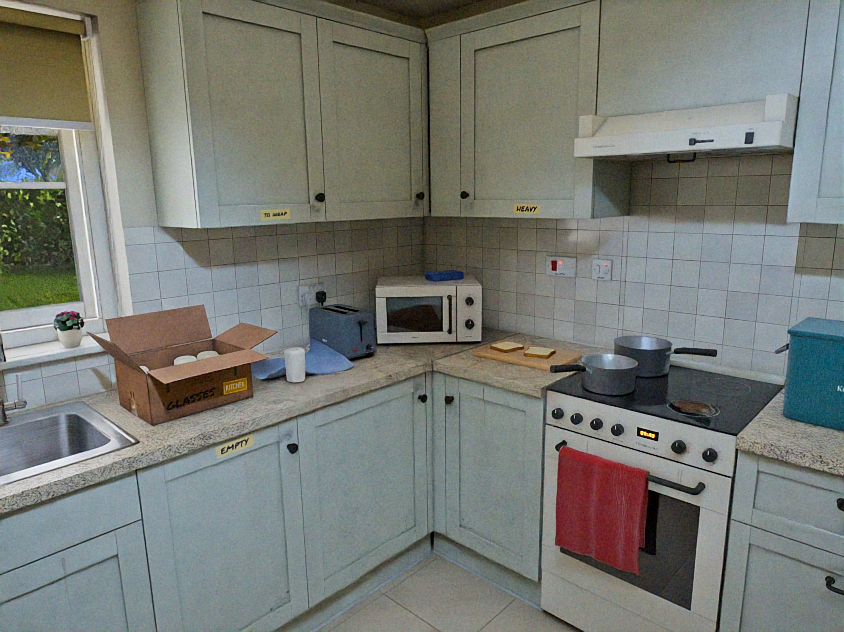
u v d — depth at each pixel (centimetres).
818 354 156.1
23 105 176.8
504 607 221.1
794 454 145.2
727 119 162.3
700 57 172.9
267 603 188.0
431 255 302.5
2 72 172.0
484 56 225.3
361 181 230.0
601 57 193.4
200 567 168.6
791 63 157.7
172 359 193.8
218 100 183.3
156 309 207.8
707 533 165.9
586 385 192.5
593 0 192.4
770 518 153.4
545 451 200.4
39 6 173.8
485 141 231.3
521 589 224.3
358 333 227.0
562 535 192.7
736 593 162.6
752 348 204.0
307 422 189.5
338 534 207.2
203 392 177.0
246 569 180.4
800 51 155.9
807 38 154.1
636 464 177.7
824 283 186.3
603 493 179.1
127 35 190.2
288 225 243.4
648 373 204.6
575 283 247.7
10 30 172.5
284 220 205.7
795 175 160.9
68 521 140.0
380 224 281.2
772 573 155.9
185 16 171.8
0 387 176.3
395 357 233.9
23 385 180.6
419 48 242.5
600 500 179.9
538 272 259.5
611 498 178.2
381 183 237.8
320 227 255.5
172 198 193.7
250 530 179.6
